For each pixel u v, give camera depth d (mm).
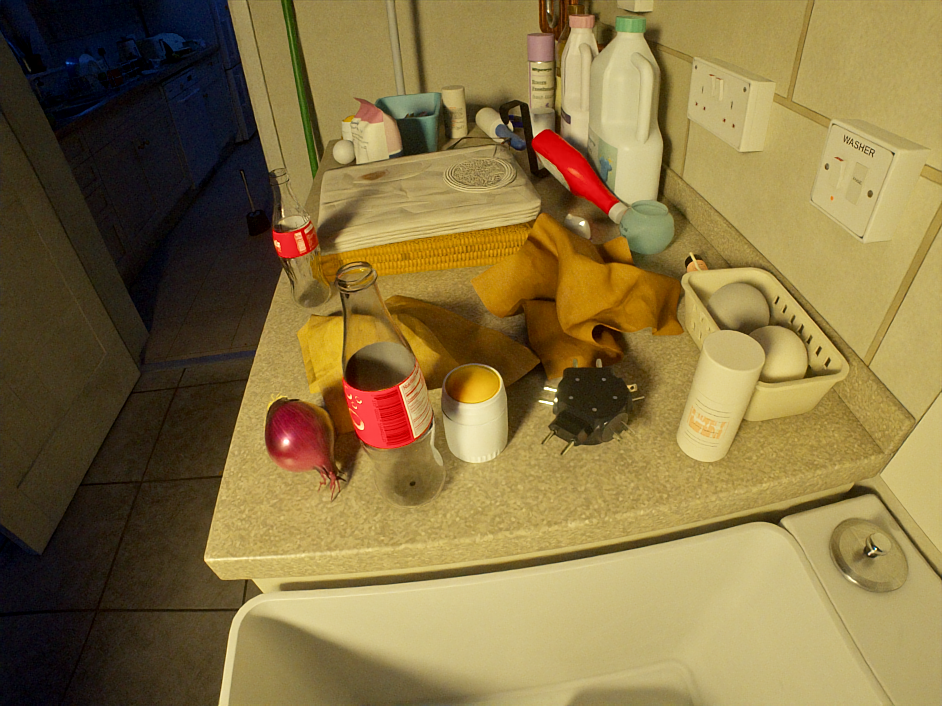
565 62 862
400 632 450
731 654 486
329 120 1458
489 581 405
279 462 419
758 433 445
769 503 423
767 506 439
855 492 464
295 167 1536
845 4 391
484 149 840
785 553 404
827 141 412
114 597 1233
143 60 2867
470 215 654
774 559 419
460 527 402
